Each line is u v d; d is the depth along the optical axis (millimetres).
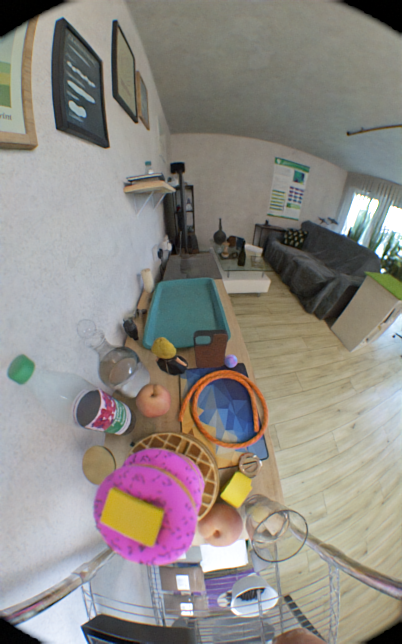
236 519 135
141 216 669
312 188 2068
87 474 154
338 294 1258
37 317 167
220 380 381
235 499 171
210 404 337
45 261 175
